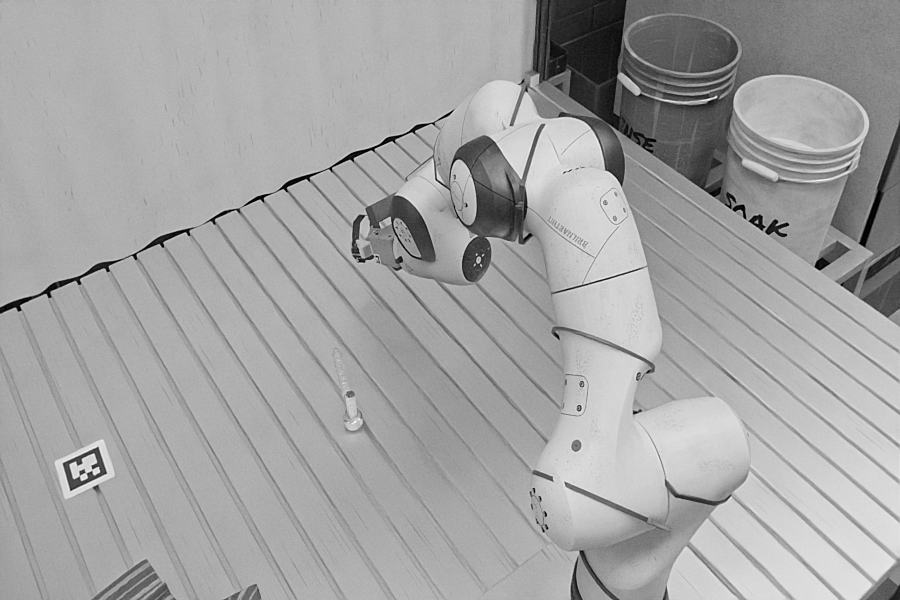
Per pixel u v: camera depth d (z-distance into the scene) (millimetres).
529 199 942
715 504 921
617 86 2932
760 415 1447
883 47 2082
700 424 912
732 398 1473
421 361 1538
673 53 2367
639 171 1937
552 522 881
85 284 1686
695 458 895
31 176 1553
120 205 1681
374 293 1681
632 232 907
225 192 1824
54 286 2484
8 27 1412
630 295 889
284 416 1452
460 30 2012
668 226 1799
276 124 1826
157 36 1561
